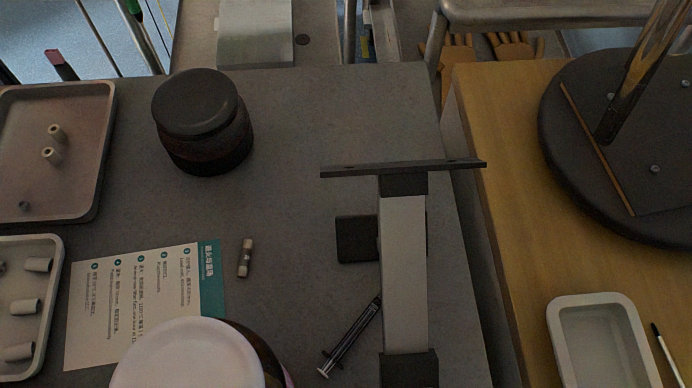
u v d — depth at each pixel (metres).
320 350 0.436
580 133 0.544
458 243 0.487
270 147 0.540
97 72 1.737
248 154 0.536
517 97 0.616
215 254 0.478
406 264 0.340
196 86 0.480
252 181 0.519
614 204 0.501
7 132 0.545
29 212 0.498
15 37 1.821
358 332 0.435
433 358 0.343
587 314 0.479
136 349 0.265
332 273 0.471
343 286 0.465
